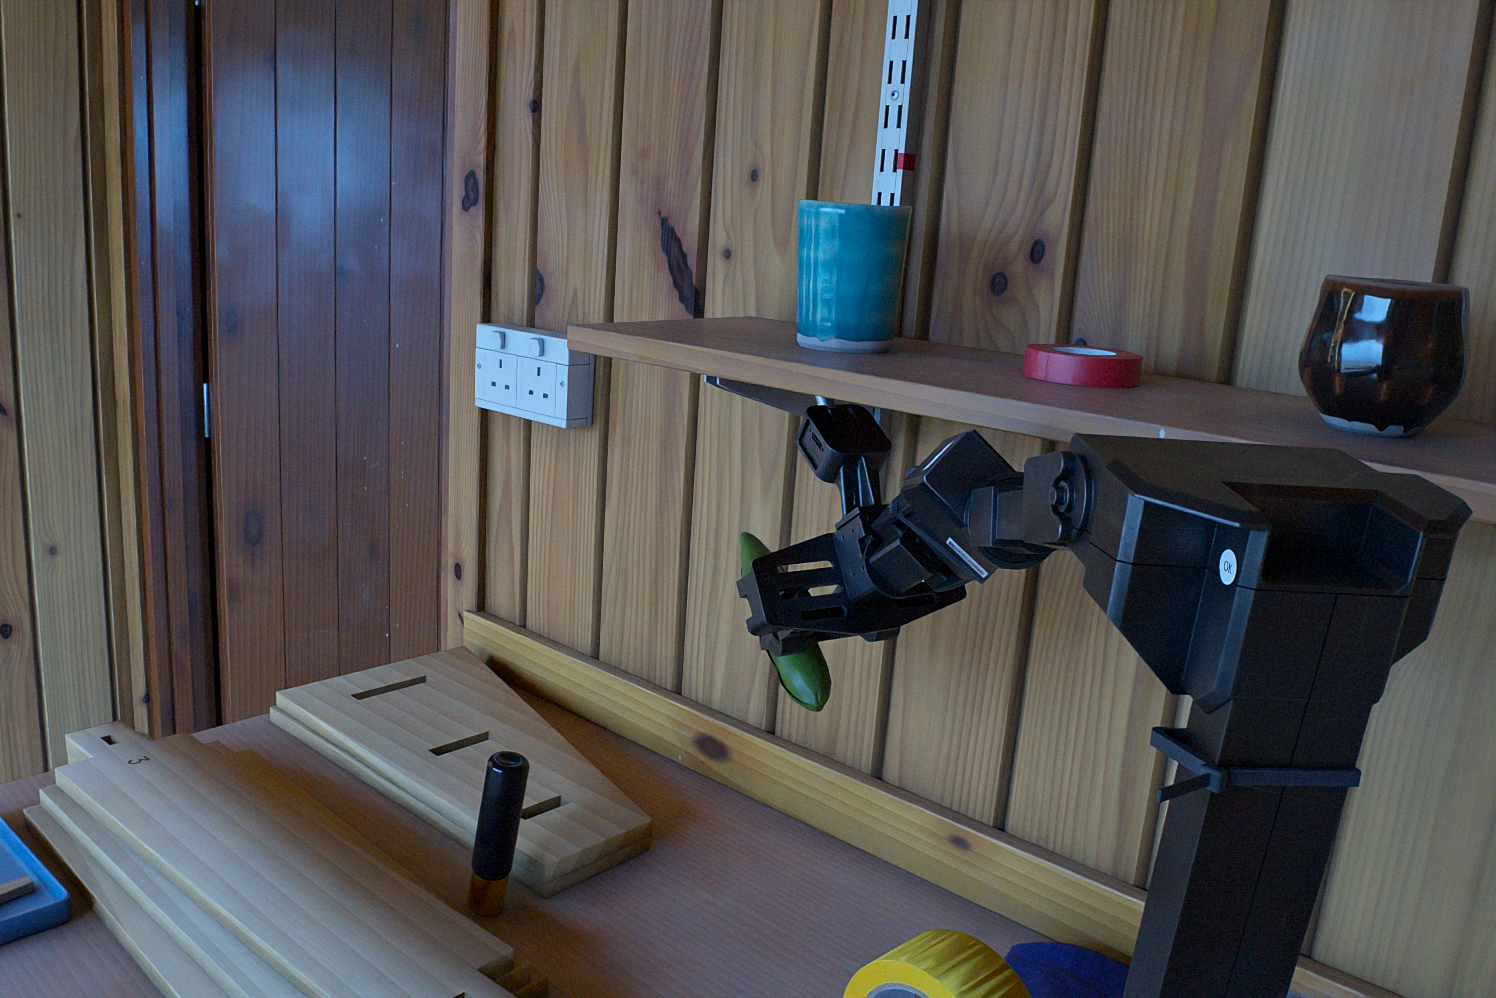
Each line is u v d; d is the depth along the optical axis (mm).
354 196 2030
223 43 1826
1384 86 689
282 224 1954
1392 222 697
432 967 739
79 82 1809
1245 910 335
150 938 791
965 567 627
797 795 1047
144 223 1843
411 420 2200
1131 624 324
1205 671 318
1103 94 802
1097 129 810
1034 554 561
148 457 1923
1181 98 768
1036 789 908
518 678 1294
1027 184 848
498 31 1205
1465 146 669
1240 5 736
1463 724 706
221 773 962
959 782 955
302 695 1161
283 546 2077
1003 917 921
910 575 700
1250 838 327
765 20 982
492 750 1076
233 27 1831
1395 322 564
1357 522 322
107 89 1819
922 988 665
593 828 953
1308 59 715
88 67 1812
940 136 893
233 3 1822
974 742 940
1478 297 672
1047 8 820
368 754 1055
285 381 2016
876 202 915
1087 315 832
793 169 983
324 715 1120
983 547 562
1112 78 797
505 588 1319
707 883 942
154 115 1808
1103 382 703
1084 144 820
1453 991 727
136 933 795
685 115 1053
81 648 1988
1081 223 832
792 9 963
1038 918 901
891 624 749
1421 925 736
